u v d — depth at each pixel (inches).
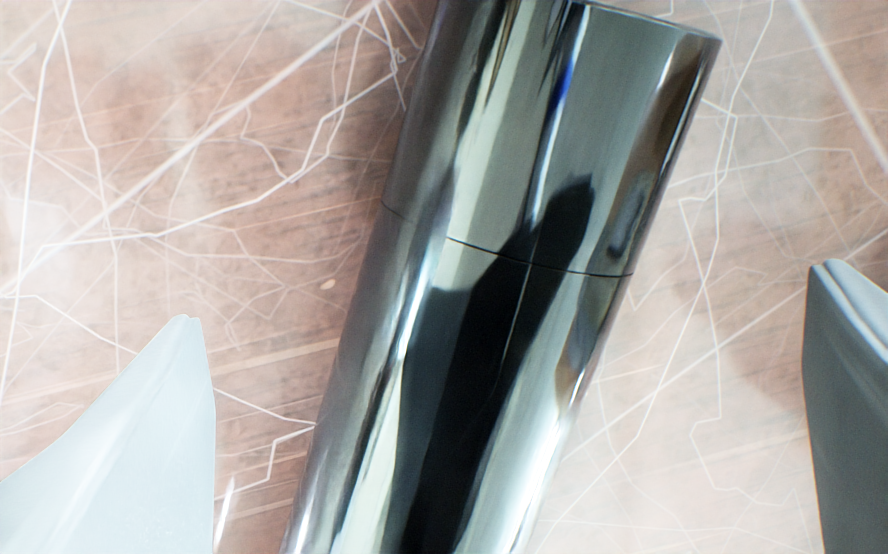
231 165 6.03
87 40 5.61
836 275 4.36
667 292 6.95
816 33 6.42
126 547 4.13
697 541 7.87
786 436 7.64
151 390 4.49
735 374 7.33
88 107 5.75
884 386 3.80
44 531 3.67
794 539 8.06
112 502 4.01
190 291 6.29
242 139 5.99
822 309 4.39
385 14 5.86
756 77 6.45
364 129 6.10
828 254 7.08
